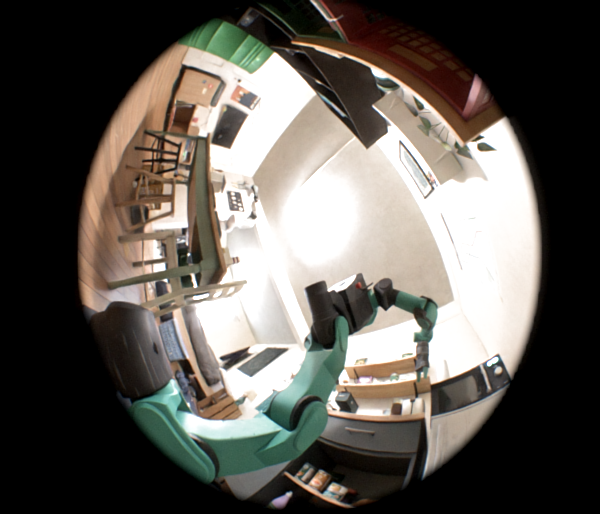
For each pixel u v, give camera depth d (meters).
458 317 1.002
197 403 0.985
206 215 0.789
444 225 0.960
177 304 0.736
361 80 0.463
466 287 0.798
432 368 0.766
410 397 0.666
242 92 1.559
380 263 2.002
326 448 0.385
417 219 1.592
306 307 3.018
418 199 1.450
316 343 0.578
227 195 2.857
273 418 0.267
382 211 1.894
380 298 0.719
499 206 0.198
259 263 3.932
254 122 2.306
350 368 1.339
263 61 0.594
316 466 0.308
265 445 0.155
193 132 1.510
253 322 4.750
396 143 1.059
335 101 0.853
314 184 2.548
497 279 0.300
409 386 0.699
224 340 4.082
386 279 0.739
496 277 0.309
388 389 0.811
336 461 0.360
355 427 0.409
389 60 0.099
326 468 0.315
